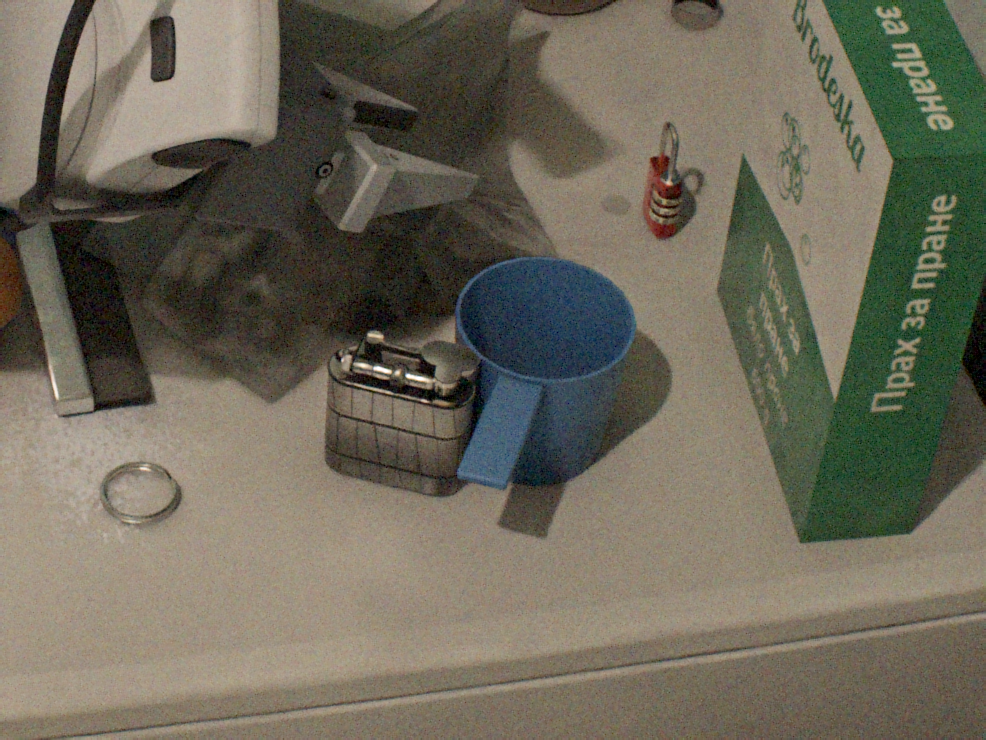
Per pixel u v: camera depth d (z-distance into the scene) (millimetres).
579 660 927
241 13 831
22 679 911
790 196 947
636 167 1119
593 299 983
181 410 1011
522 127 1140
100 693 906
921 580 937
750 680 952
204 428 1004
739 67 1171
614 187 1109
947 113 846
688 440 995
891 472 931
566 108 1150
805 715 973
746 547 952
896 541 952
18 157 847
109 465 989
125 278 1069
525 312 998
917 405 908
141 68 848
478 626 926
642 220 1092
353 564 950
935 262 861
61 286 1047
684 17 1190
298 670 913
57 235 1077
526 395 931
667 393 1014
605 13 1203
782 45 947
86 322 1036
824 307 911
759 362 999
